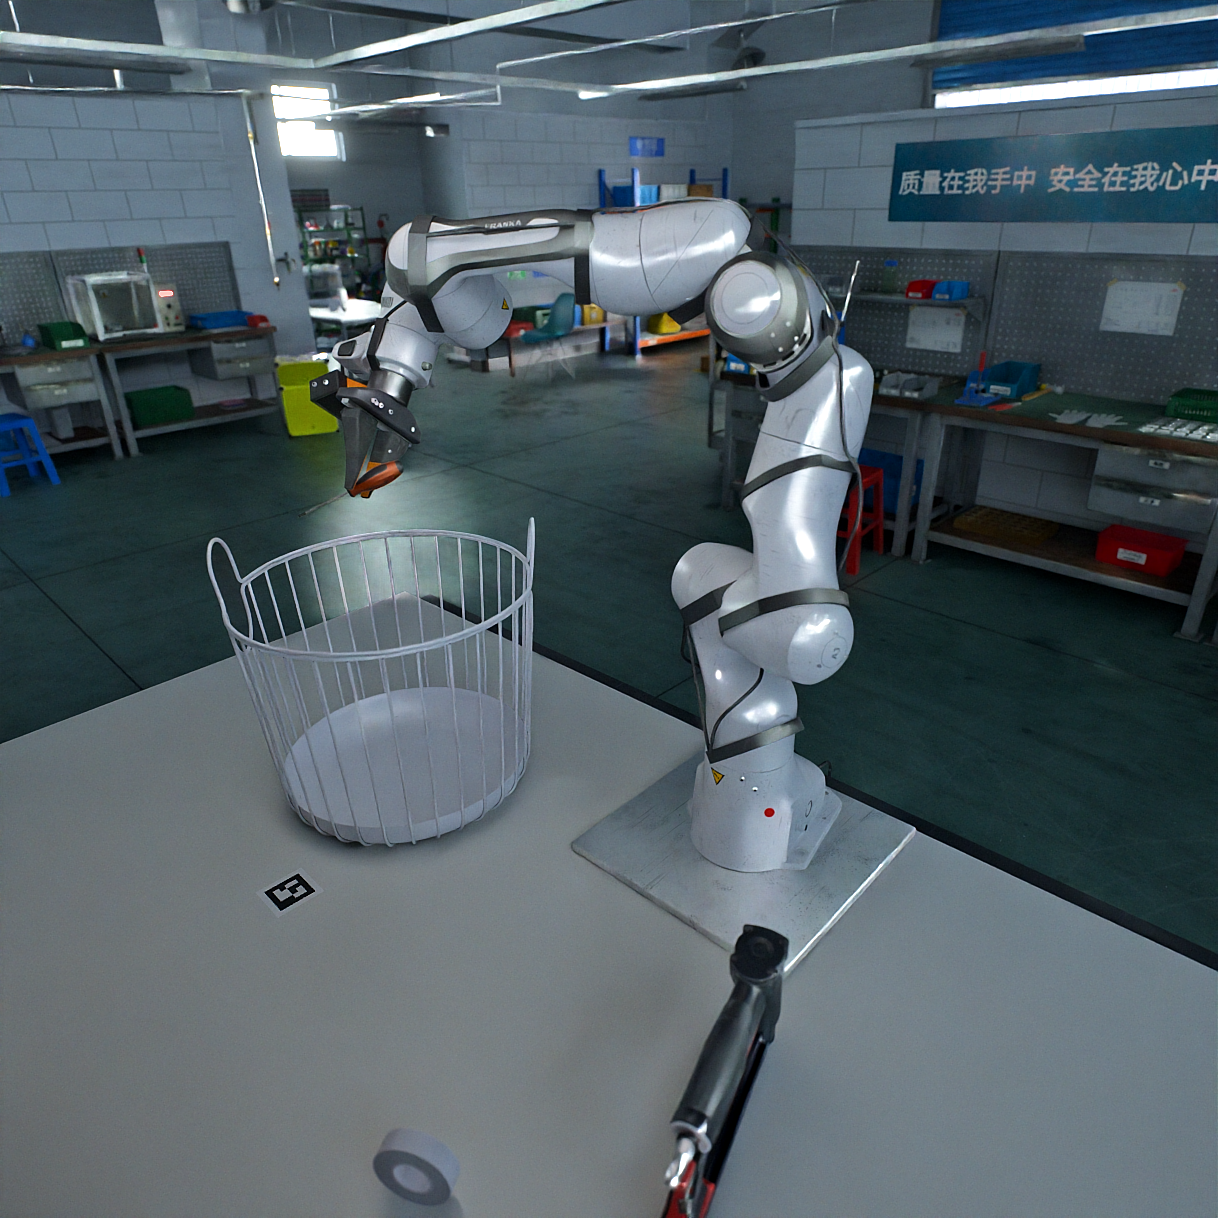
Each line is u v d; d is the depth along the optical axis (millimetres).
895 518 4406
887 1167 764
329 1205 745
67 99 6041
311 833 1183
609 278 955
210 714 1464
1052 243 3973
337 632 1731
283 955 993
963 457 4595
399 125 12115
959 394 4115
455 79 7466
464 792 1249
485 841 1161
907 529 4339
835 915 1012
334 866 1123
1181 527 3428
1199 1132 786
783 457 907
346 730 1369
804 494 907
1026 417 3694
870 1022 897
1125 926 1009
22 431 5866
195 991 950
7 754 1369
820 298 921
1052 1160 766
